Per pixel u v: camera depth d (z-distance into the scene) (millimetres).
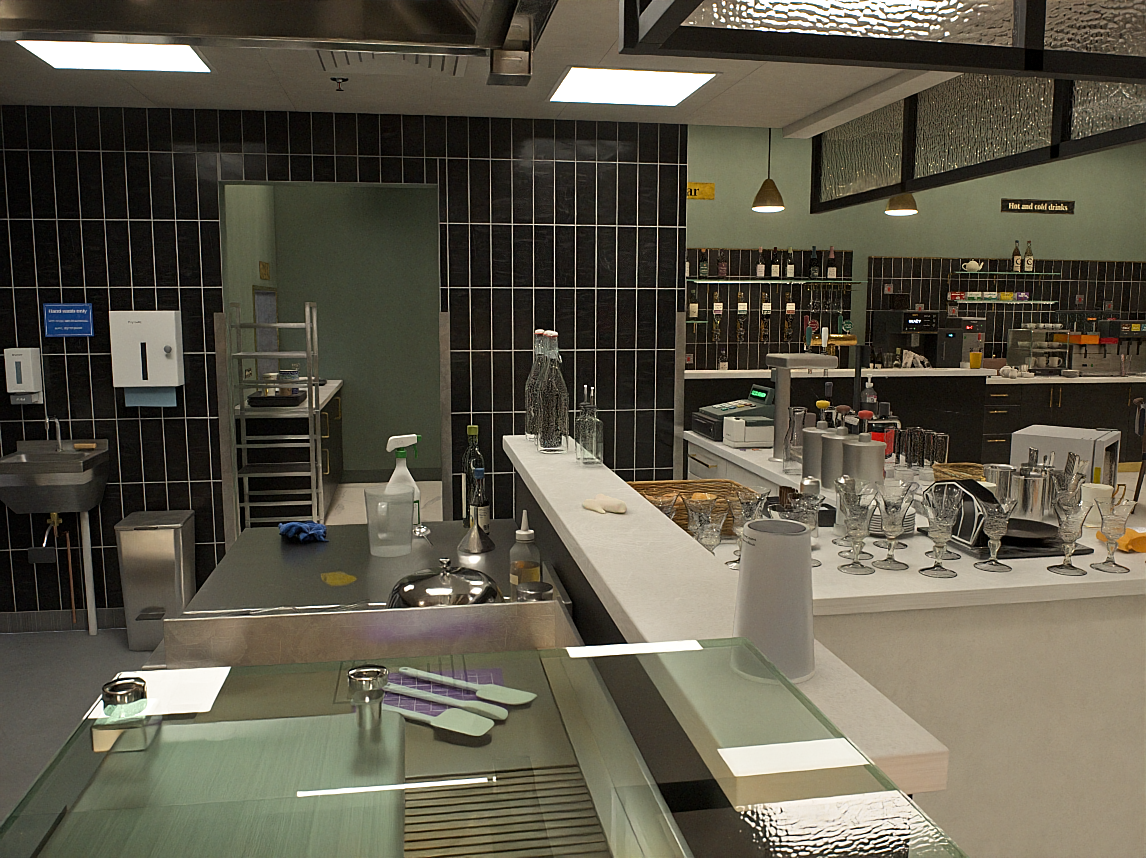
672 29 1555
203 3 1633
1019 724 2138
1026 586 2066
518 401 4509
